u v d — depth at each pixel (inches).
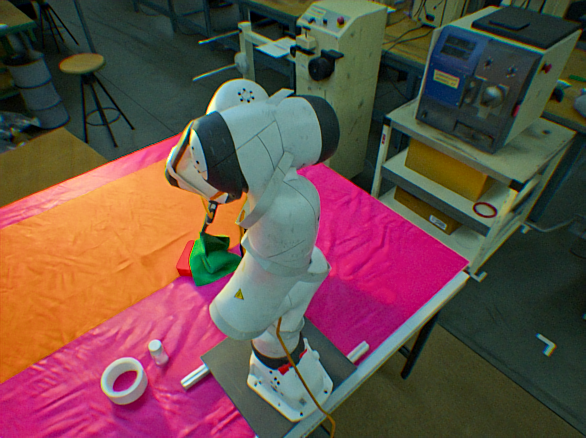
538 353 78.96
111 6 235.65
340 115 96.15
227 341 41.70
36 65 124.79
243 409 36.80
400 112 84.66
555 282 91.34
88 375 40.12
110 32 204.91
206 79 165.43
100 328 43.92
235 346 41.30
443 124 76.97
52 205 58.30
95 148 130.08
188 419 37.14
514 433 68.26
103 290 47.51
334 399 38.56
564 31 65.40
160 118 143.32
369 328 43.90
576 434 68.01
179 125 139.89
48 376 40.02
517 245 99.50
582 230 101.93
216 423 36.89
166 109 147.90
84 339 42.97
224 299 27.67
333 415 70.63
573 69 103.89
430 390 73.70
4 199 72.12
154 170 64.12
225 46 190.49
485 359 78.09
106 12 227.84
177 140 70.30
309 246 23.27
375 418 70.24
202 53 184.66
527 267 94.51
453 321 84.25
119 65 175.84
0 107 149.92
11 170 78.27
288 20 137.64
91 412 37.55
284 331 32.15
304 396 35.60
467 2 116.98
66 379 39.81
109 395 36.82
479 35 66.97
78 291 47.38
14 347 42.22
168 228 54.85
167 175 34.88
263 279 25.37
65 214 56.88
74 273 49.32
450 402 72.12
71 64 115.81
